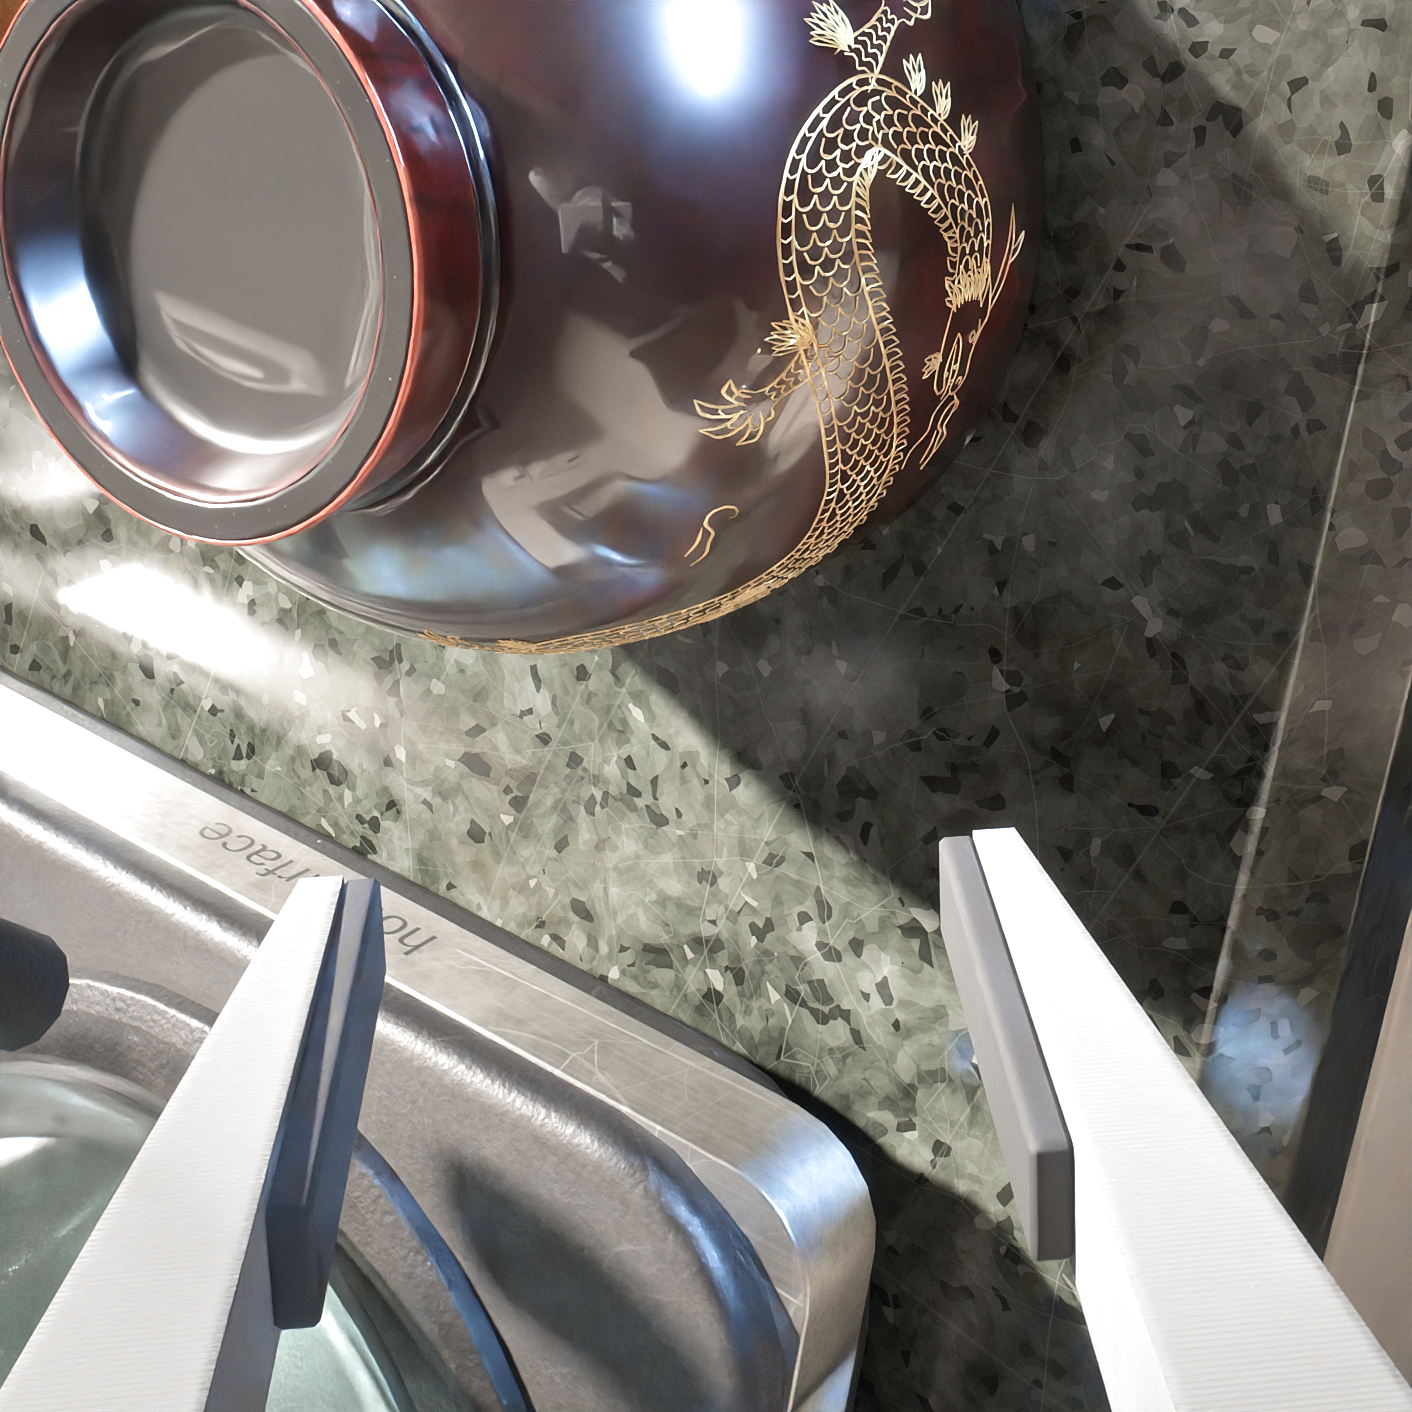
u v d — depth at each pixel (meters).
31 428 0.383
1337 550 0.274
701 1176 0.297
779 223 0.246
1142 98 0.276
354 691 0.355
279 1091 0.113
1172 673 0.286
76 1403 0.091
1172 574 0.284
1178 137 0.274
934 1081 0.313
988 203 0.270
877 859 0.312
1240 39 0.269
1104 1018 0.118
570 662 0.333
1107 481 0.286
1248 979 0.290
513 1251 0.306
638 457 0.249
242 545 0.248
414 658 0.348
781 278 0.247
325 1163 0.110
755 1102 0.307
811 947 0.320
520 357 0.243
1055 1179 0.109
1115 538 0.287
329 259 0.246
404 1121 0.312
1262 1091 0.296
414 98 0.234
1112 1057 0.114
